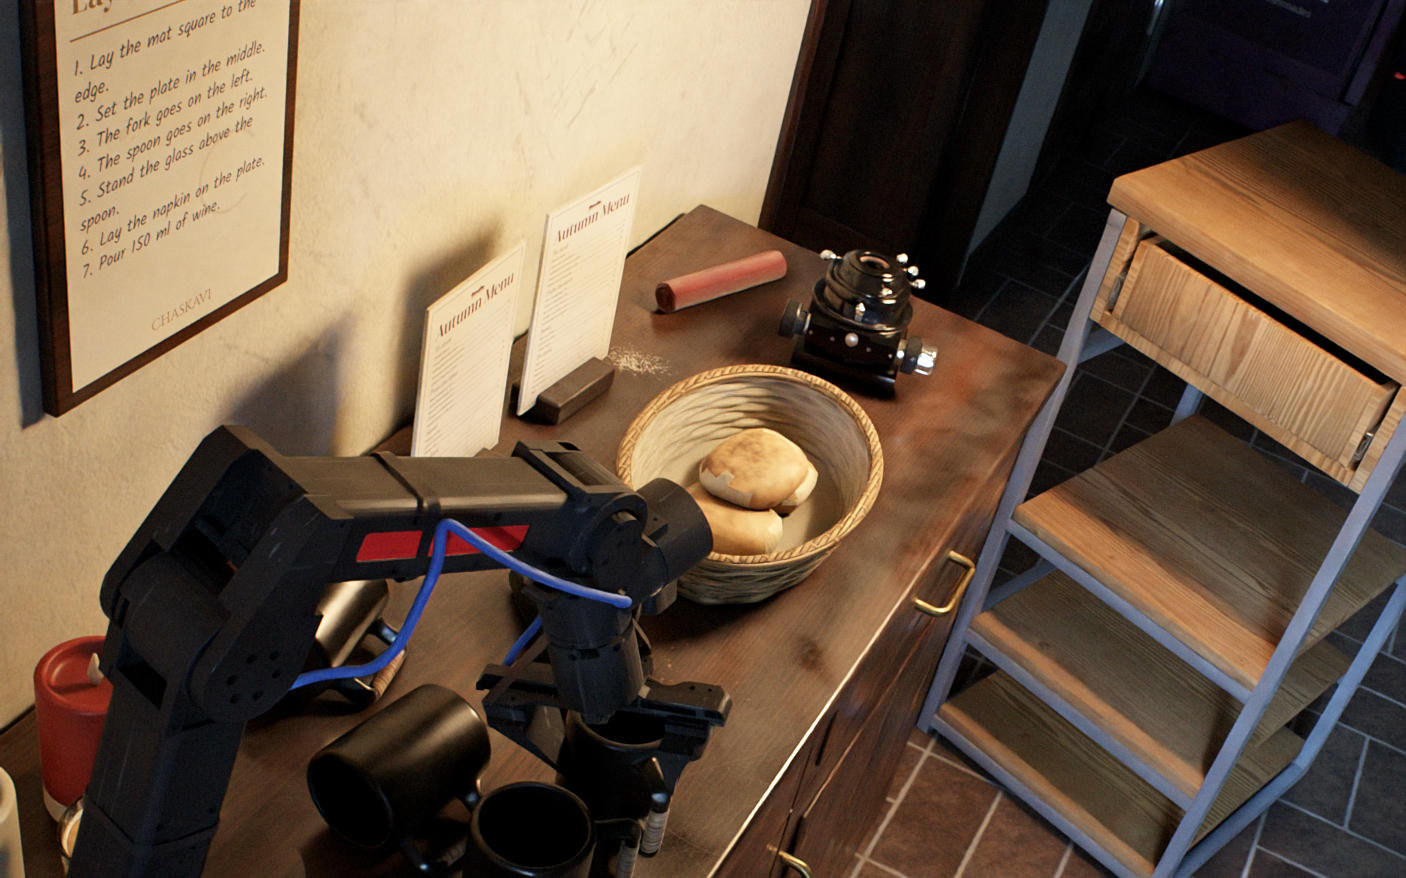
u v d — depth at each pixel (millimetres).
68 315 1057
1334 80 4888
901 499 1674
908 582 1578
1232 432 3723
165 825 841
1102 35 4279
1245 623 2372
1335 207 2255
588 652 1075
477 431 1495
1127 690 2545
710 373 1617
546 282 1512
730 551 1503
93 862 861
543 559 967
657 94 1806
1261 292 2064
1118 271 2184
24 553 1143
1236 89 5002
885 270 1762
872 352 1771
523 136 1561
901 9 3386
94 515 1199
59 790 1110
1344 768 2950
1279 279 2043
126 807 836
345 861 1175
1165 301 2152
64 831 1003
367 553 841
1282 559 2519
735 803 1313
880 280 1753
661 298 1814
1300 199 2244
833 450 1661
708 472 1520
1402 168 5178
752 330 1837
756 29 1992
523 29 1471
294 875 1155
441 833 1215
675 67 1819
